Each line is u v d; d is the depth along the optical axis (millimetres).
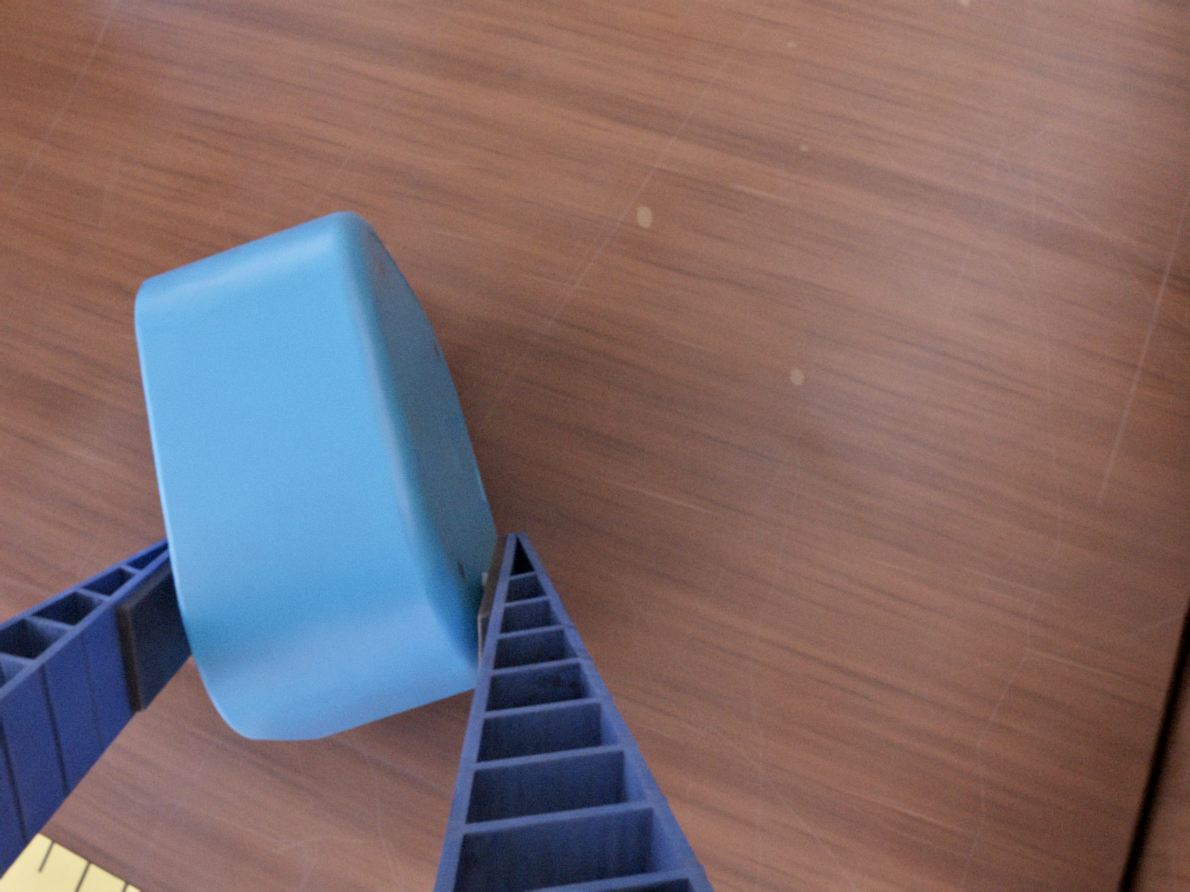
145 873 178
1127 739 171
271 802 180
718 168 216
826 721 177
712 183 214
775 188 213
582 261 211
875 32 224
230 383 134
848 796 172
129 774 184
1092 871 165
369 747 182
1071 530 184
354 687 132
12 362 216
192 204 225
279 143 228
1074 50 218
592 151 220
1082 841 166
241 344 136
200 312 138
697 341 203
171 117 234
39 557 200
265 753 183
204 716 187
